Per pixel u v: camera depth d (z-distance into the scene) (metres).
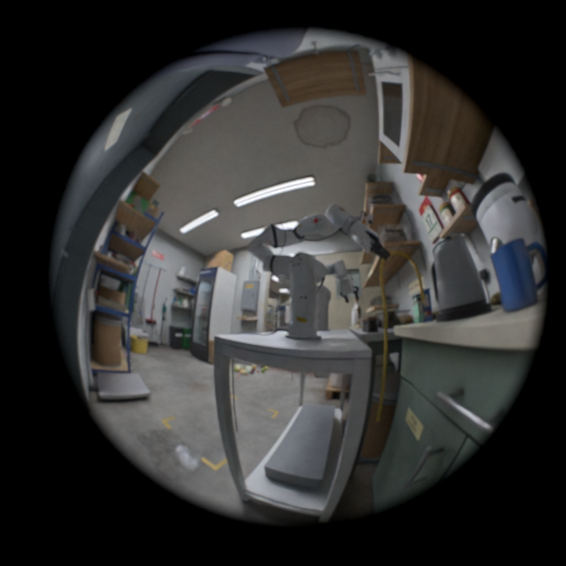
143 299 1.857
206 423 0.570
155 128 0.328
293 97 0.380
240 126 0.843
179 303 2.680
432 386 0.162
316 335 0.450
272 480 0.180
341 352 0.230
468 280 0.185
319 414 0.663
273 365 0.257
